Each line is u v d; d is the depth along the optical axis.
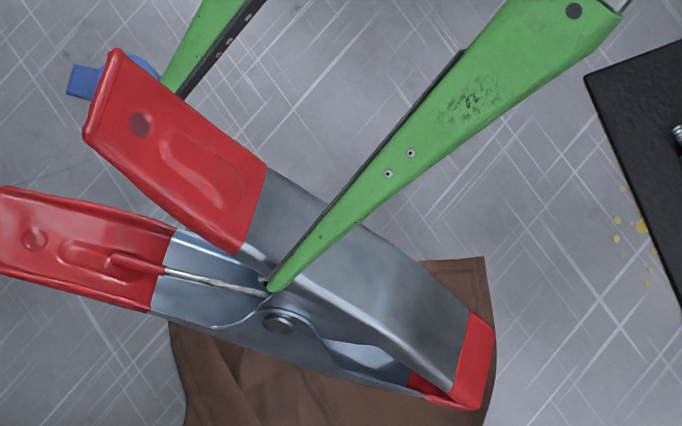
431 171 0.821
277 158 0.822
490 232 0.814
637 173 0.815
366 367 0.557
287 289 0.507
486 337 0.559
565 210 0.816
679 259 0.806
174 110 0.483
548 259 0.811
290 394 0.780
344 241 0.518
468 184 0.819
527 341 0.803
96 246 0.553
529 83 0.459
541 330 0.804
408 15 0.838
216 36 0.489
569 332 0.804
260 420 0.780
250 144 0.824
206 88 0.830
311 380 0.780
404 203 0.817
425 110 0.469
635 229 0.814
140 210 0.817
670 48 0.829
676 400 0.797
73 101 0.829
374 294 0.519
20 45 0.835
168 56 0.834
